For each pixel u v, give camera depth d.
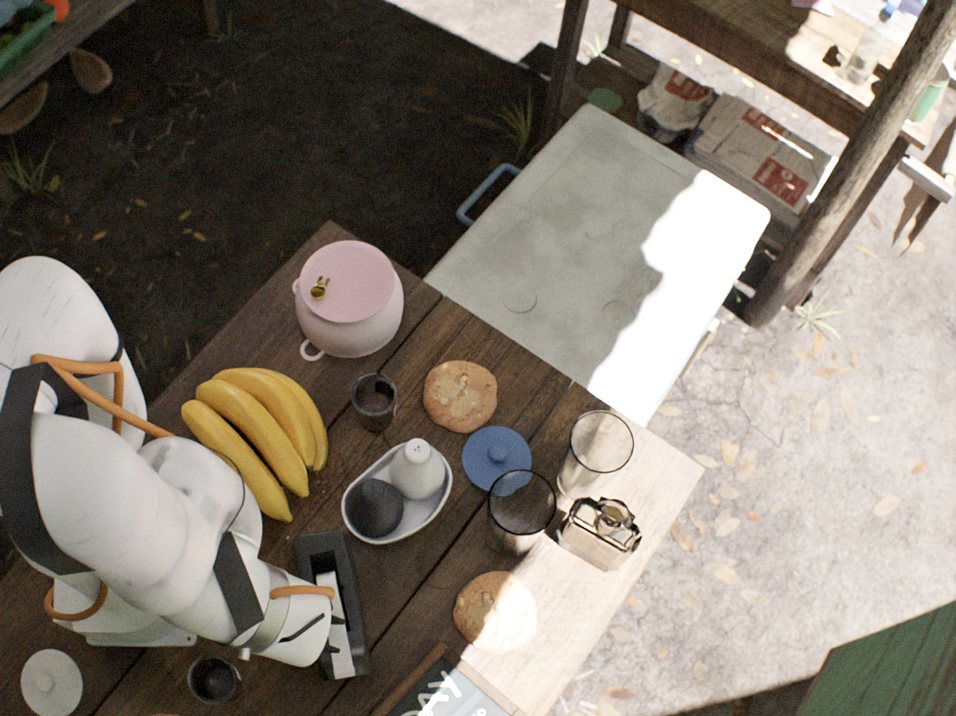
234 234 2.136
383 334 0.967
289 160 2.256
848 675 0.309
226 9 2.549
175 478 0.535
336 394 0.965
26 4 1.699
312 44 2.478
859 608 1.773
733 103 2.099
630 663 1.704
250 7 2.556
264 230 2.146
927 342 2.121
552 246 1.323
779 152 2.030
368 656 0.806
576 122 1.450
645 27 2.611
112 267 2.072
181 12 2.540
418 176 2.252
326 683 0.817
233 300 2.046
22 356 0.446
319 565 0.843
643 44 2.569
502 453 0.911
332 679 0.759
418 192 2.227
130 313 2.013
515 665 0.838
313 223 2.163
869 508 1.889
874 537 1.855
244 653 0.642
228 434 0.841
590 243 1.331
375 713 0.798
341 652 0.779
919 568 1.821
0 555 1.708
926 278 2.223
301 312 0.956
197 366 0.970
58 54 1.996
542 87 2.439
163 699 0.794
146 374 1.941
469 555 0.890
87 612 0.693
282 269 1.037
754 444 1.951
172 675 0.807
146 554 0.463
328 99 2.369
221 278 2.073
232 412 0.855
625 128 1.452
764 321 2.048
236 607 0.612
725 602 1.771
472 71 2.453
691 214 1.373
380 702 0.812
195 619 0.596
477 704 0.811
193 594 0.539
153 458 0.541
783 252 1.846
